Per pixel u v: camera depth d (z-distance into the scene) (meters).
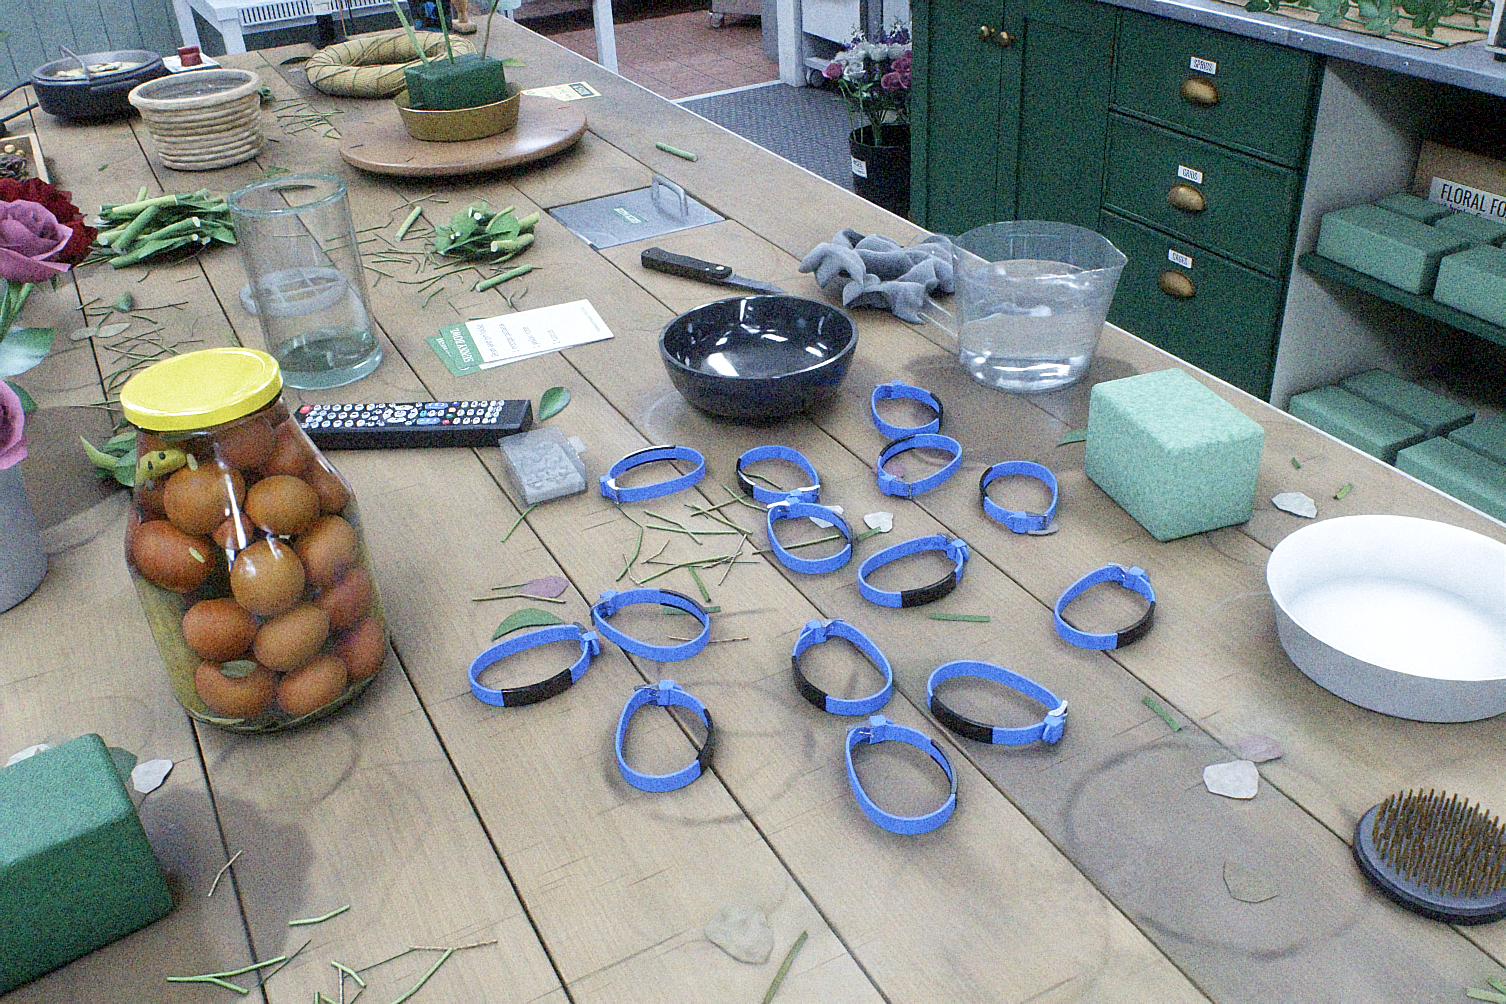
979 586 0.911
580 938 0.674
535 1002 0.643
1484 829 0.689
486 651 0.859
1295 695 0.800
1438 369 2.818
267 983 0.661
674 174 1.702
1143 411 0.945
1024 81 2.957
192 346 1.324
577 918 0.685
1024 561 0.934
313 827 0.750
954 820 0.729
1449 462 2.358
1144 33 2.587
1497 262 2.179
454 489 1.060
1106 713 0.796
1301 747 0.762
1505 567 0.841
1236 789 0.736
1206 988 0.629
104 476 1.092
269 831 0.749
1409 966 0.633
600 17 3.954
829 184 1.637
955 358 1.211
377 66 2.090
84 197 1.752
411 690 0.849
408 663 0.873
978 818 0.729
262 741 0.815
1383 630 0.842
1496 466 2.339
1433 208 2.397
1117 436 0.964
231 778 0.788
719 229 1.525
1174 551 0.934
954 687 0.823
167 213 1.570
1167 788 0.741
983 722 0.795
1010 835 0.717
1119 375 1.165
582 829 0.738
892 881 0.695
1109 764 0.759
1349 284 2.368
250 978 0.664
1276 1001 0.621
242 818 0.759
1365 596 0.872
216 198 1.628
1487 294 2.155
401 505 1.043
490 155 1.691
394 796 0.768
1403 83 2.378
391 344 1.303
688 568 0.947
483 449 1.113
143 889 0.683
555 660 0.867
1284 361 2.568
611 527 1.000
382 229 1.585
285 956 0.671
